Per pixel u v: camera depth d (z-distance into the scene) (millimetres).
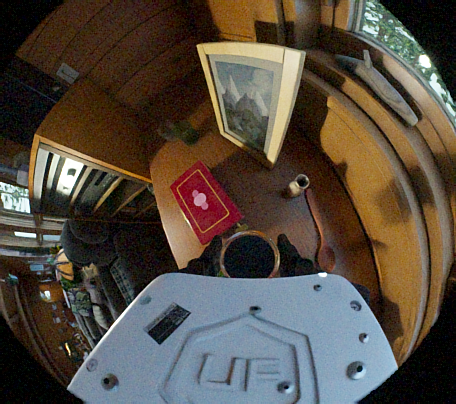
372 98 72
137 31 211
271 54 88
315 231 238
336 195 234
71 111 200
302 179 203
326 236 227
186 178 295
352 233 203
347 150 161
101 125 326
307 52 115
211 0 105
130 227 1069
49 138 133
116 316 990
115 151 366
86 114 262
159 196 400
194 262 86
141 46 286
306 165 271
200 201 271
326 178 249
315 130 240
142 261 927
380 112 72
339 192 232
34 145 104
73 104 206
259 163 312
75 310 697
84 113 253
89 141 264
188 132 415
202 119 407
